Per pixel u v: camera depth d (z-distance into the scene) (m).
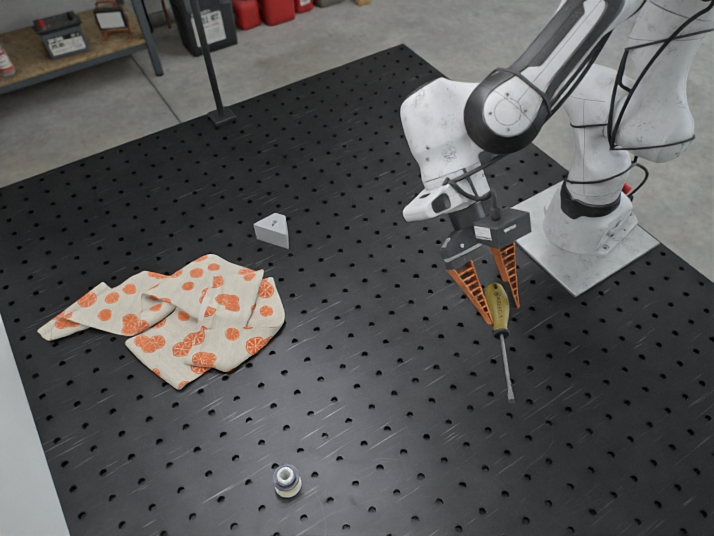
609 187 1.149
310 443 1.024
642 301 1.217
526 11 3.677
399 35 3.495
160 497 0.966
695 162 2.772
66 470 0.995
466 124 0.743
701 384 1.109
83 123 2.960
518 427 1.043
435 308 1.206
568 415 1.057
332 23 3.583
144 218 1.369
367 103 1.652
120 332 1.165
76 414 1.059
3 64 2.778
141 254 1.299
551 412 1.061
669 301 1.217
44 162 2.772
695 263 2.380
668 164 2.764
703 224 2.518
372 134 1.565
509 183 1.444
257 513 0.950
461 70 3.261
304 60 3.325
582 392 1.086
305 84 1.718
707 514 0.948
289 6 3.521
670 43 0.931
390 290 1.236
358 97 1.670
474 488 0.975
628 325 1.180
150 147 1.531
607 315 1.195
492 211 0.790
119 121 2.971
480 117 0.719
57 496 0.968
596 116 1.059
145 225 1.355
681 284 1.245
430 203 0.801
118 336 1.164
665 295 1.227
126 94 3.117
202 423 1.048
